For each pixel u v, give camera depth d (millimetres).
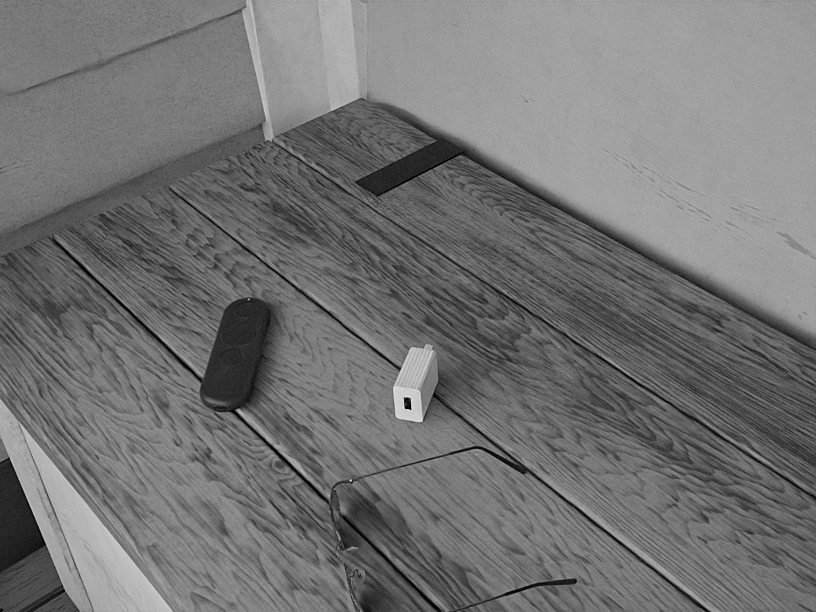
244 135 1315
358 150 1152
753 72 856
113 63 1164
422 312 945
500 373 880
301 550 759
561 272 974
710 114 901
